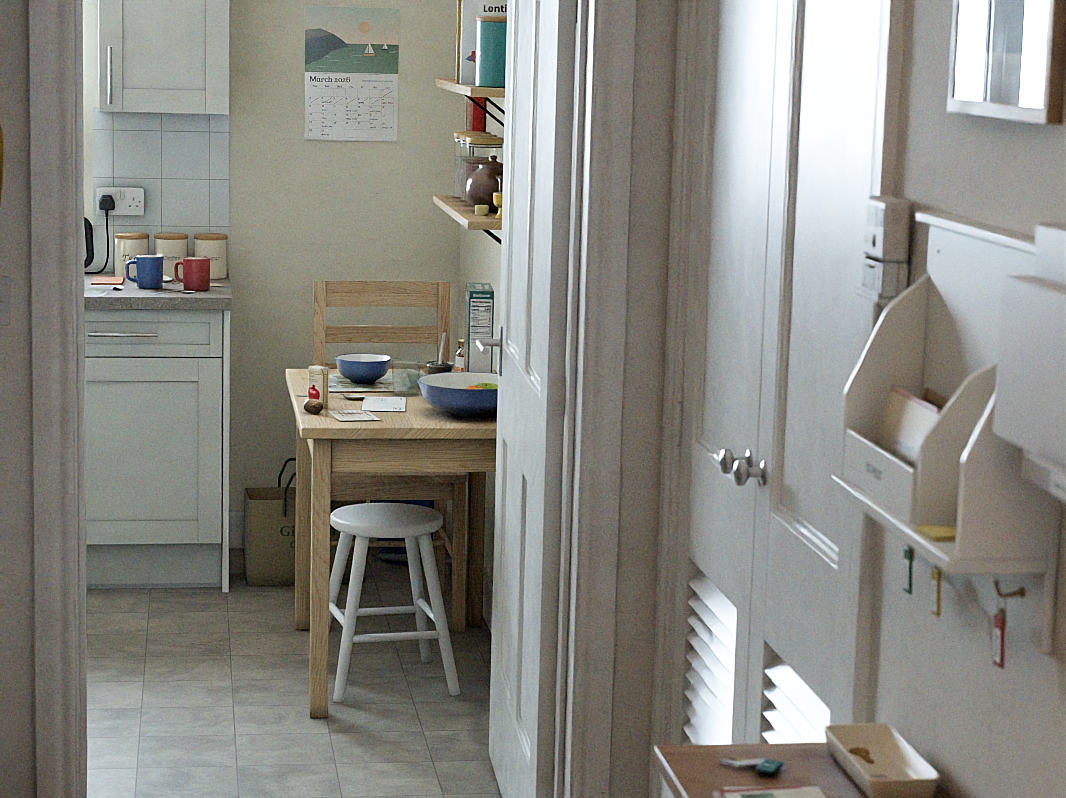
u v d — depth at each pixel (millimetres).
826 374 3098
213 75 6703
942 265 2544
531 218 4548
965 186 2505
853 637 2864
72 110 3855
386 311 7225
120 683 5769
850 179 2987
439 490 6288
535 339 4503
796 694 3245
